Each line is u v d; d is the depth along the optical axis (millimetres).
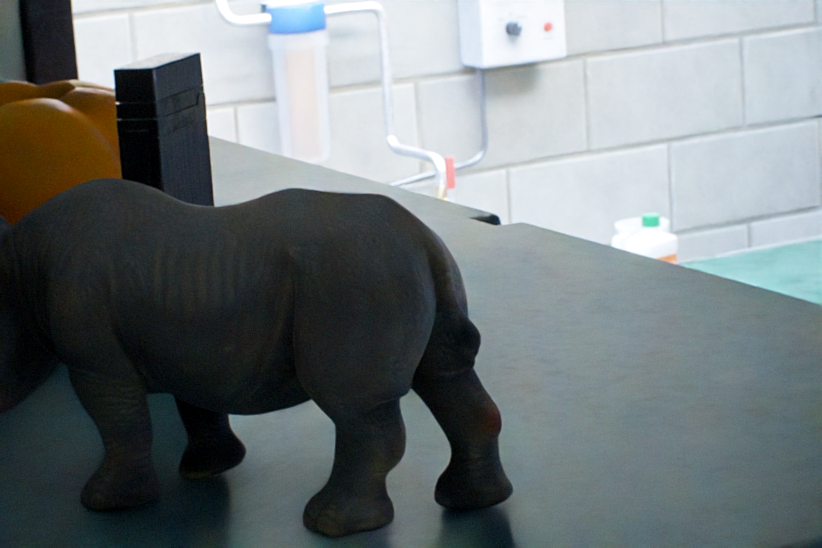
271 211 442
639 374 534
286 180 807
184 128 567
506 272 645
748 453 471
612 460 472
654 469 465
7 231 474
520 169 5250
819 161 5617
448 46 5123
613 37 5306
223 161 854
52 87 690
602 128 5328
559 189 5302
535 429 497
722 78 5454
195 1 4852
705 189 5478
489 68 5181
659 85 5379
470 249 677
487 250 675
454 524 440
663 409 505
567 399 518
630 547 421
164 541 442
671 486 454
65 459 499
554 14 5112
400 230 433
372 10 4941
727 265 5231
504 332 580
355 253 427
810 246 5363
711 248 5510
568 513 442
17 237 470
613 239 5386
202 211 454
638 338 566
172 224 452
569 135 5293
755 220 5560
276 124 4969
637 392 520
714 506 440
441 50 5117
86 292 452
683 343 558
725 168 5494
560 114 5274
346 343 426
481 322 592
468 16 5079
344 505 436
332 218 434
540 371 542
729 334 564
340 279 426
